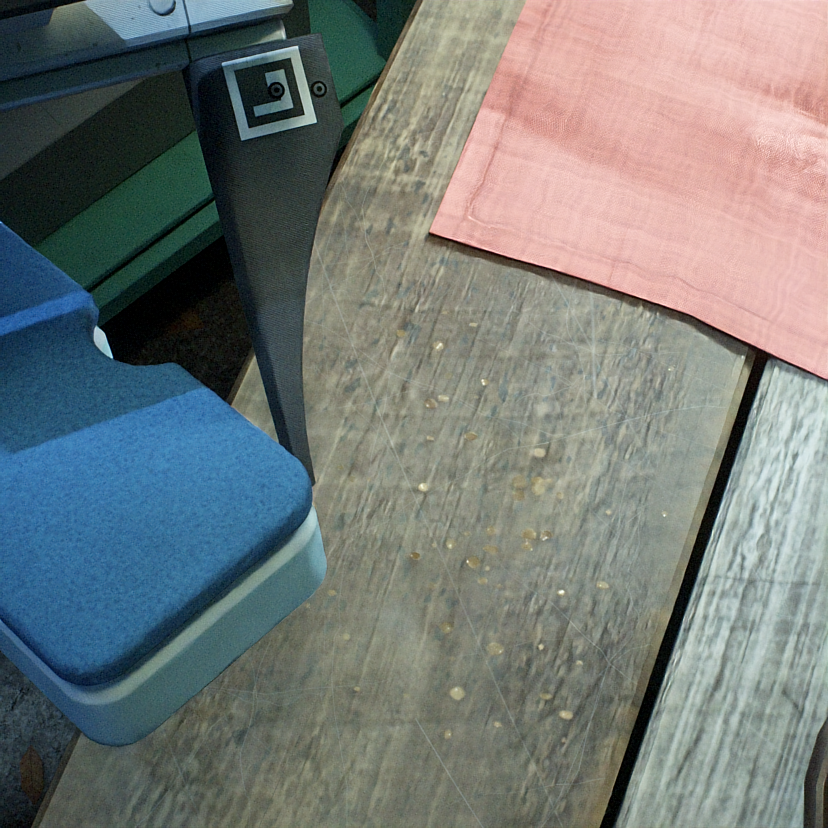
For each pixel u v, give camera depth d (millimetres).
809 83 597
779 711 503
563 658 508
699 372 550
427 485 530
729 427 544
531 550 522
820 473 536
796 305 559
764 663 510
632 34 602
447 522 525
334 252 563
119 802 485
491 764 494
